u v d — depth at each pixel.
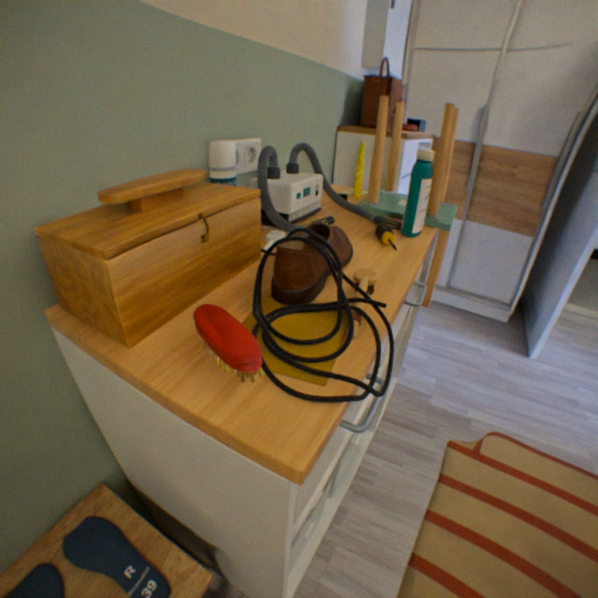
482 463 1.143
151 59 0.456
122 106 0.444
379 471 1.140
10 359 0.402
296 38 0.764
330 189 0.831
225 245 0.488
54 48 0.346
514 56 1.411
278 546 0.380
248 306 0.461
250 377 0.343
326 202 0.969
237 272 0.539
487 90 1.503
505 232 1.822
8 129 0.331
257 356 0.320
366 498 1.045
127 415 0.418
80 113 0.393
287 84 0.802
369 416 0.406
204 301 0.467
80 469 0.557
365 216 0.808
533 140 1.528
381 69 1.073
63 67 0.358
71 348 0.424
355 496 1.052
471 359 1.706
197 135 0.604
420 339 1.856
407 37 1.617
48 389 0.466
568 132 1.437
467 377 1.582
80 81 0.379
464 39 1.449
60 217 0.418
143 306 0.372
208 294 0.484
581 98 1.364
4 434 0.417
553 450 1.180
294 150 0.766
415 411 1.395
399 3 1.109
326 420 0.298
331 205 0.942
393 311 0.464
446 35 1.476
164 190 0.417
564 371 1.609
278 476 0.275
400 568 0.838
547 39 1.336
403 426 1.324
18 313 0.398
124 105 0.447
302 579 0.812
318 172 0.812
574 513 0.967
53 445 0.494
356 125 1.312
